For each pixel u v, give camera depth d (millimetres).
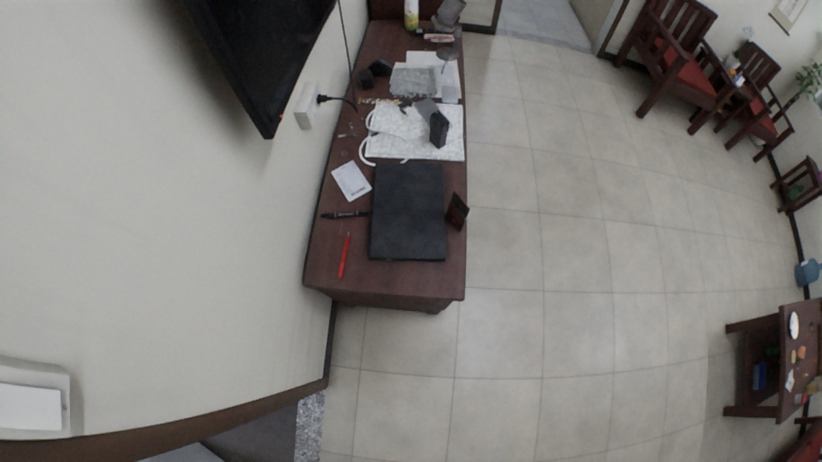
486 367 1182
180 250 368
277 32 403
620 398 1078
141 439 238
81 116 174
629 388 1090
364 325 1262
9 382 72
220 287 475
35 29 79
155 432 267
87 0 124
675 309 1207
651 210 1420
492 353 1202
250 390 564
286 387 762
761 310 1119
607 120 1660
